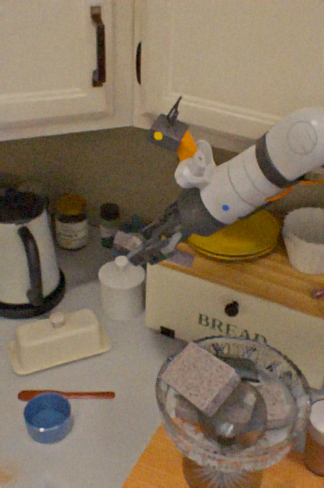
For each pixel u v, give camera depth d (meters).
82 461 1.067
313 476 1.057
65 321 1.240
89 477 1.044
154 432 1.120
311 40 0.823
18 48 0.889
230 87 0.905
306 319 1.122
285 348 1.177
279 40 0.841
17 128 0.968
